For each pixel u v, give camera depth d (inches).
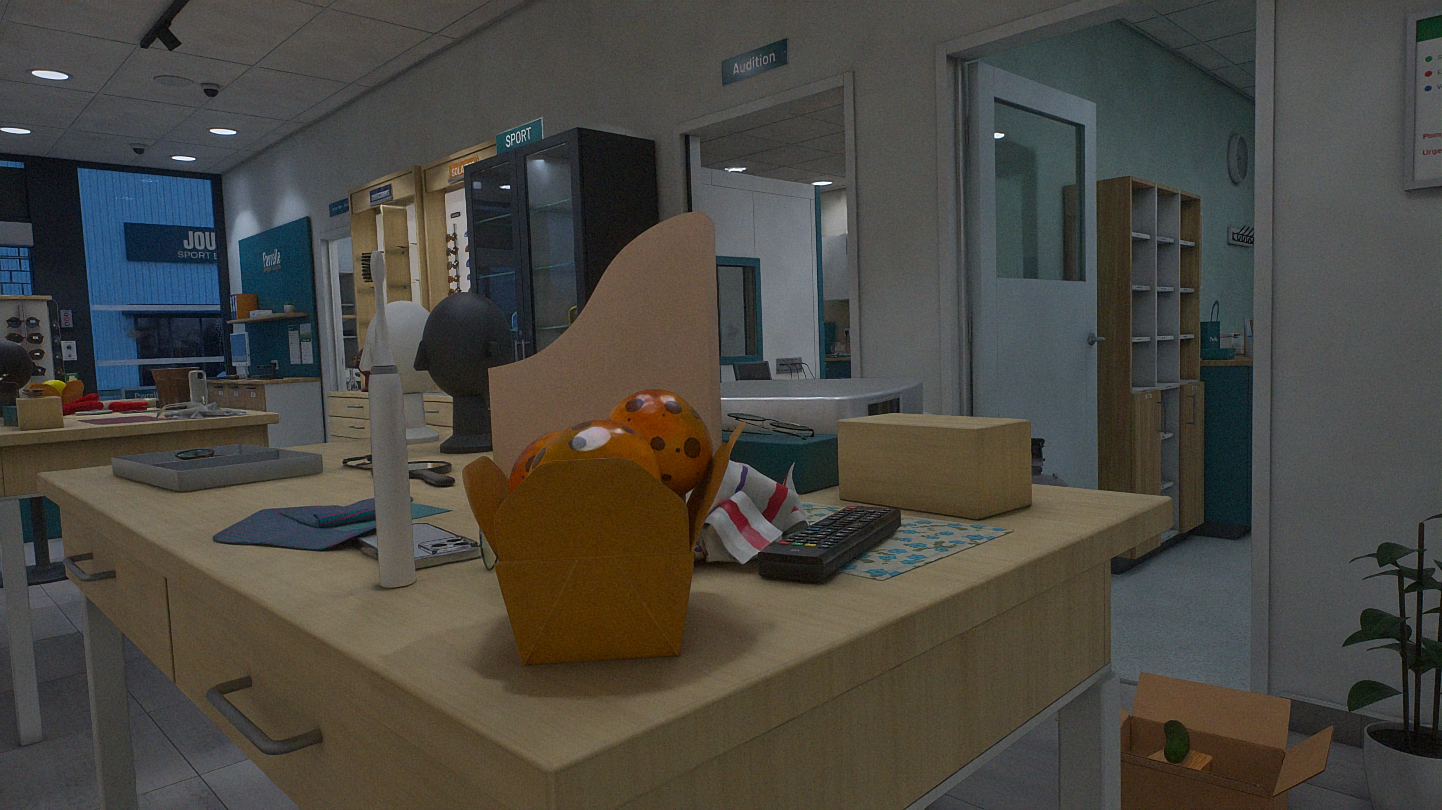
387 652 20.75
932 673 26.93
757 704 18.36
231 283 333.71
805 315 236.26
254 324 314.02
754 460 41.46
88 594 52.10
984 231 116.56
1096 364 140.85
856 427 37.14
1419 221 80.22
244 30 188.28
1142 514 33.75
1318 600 88.22
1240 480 169.77
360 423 214.34
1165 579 146.30
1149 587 142.13
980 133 115.16
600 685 18.25
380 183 217.28
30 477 97.84
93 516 44.07
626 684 18.25
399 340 67.32
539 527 18.62
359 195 226.86
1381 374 83.11
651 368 37.27
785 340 230.74
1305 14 85.15
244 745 30.75
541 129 150.74
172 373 130.63
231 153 299.64
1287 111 86.83
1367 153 82.55
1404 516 82.71
